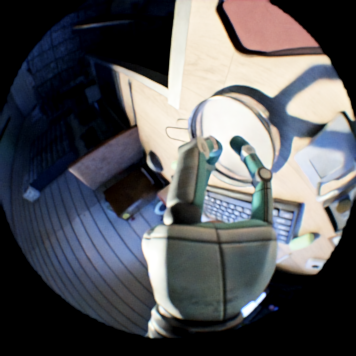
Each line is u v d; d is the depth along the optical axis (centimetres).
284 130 12.3
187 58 17.0
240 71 12.6
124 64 37.5
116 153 53.4
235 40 9.6
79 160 39.9
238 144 13.0
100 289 39.7
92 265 49.0
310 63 5.1
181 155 8.5
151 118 38.7
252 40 8.3
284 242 16.6
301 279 13.9
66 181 78.3
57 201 67.3
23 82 79.1
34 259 30.6
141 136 55.5
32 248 35.9
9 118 65.5
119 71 37.7
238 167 22.2
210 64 15.0
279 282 22.3
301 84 7.5
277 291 23.7
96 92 82.3
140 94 35.6
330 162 7.3
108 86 54.0
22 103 101.9
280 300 20.6
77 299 27.2
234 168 23.2
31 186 56.2
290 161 13.3
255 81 12.0
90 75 84.7
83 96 152.1
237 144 13.1
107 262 52.9
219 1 6.2
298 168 12.5
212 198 32.1
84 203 71.8
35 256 33.1
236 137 13.5
